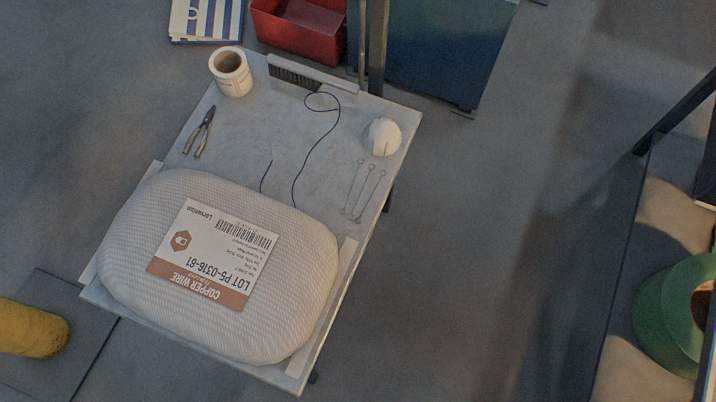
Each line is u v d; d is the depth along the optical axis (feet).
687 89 7.838
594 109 7.694
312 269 4.103
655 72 7.940
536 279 6.771
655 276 5.808
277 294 4.004
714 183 5.008
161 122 7.530
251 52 5.290
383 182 4.794
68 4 8.267
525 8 8.348
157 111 7.594
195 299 3.974
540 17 8.287
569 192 7.214
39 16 8.177
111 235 4.199
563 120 7.621
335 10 8.222
